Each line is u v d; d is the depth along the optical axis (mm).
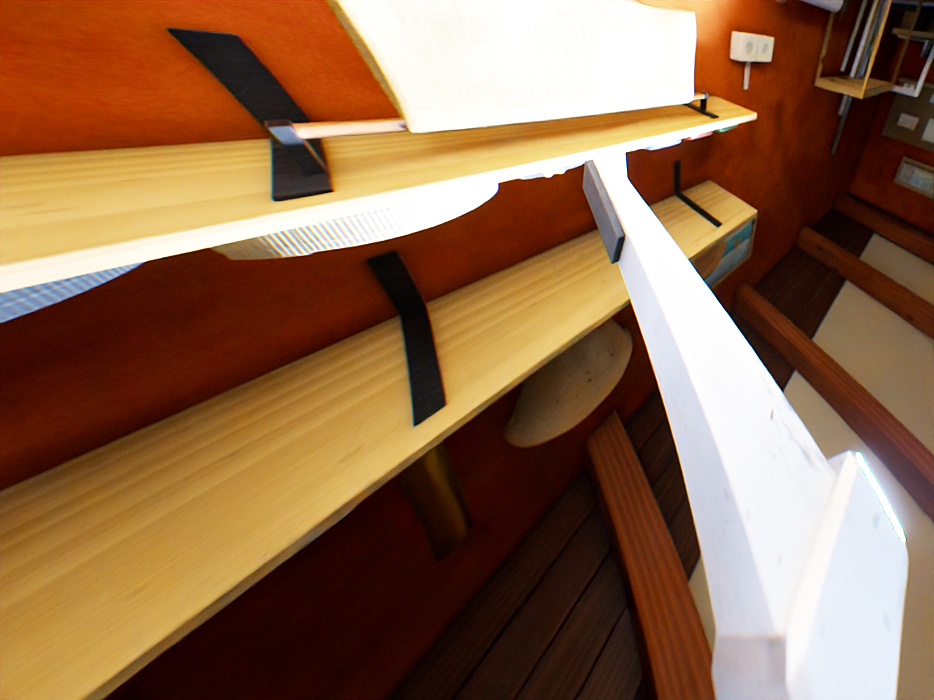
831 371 1281
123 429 405
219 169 318
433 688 829
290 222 284
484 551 858
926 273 2195
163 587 333
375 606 701
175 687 546
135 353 386
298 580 583
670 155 813
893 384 1452
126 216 269
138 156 325
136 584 336
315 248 316
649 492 923
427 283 508
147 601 329
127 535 355
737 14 824
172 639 322
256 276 403
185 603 326
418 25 313
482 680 831
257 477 374
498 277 565
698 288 67
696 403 53
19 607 336
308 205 287
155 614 324
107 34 315
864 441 1213
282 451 387
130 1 315
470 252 532
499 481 796
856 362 1508
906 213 2751
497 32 350
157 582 335
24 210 271
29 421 375
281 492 365
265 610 573
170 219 268
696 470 55
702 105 682
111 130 330
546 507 982
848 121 2131
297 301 430
